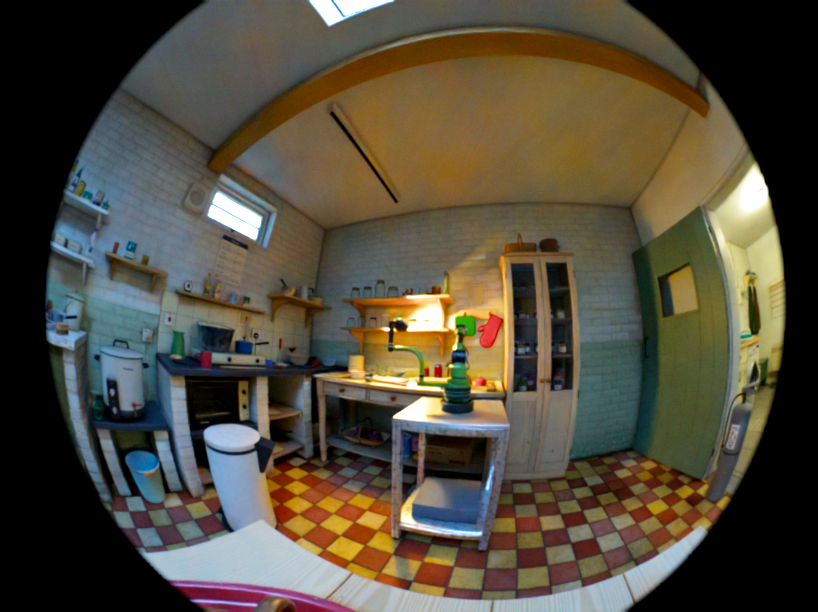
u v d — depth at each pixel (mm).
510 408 1524
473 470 1359
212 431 679
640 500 556
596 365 1623
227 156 1143
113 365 358
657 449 890
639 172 1156
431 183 1985
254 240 1953
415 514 887
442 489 1047
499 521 909
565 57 468
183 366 804
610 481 946
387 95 1051
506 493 1223
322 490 1200
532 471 1344
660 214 1163
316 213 2476
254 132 1013
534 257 1675
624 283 1637
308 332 2580
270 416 1406
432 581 481
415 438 1756
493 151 1500
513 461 1421
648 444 1032
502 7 335
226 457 605
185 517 352
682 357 887
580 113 904
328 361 2218
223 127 975
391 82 949
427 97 1067
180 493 498
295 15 330
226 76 552
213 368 1002
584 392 1616
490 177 1819
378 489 1334
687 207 753
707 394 521
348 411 2290
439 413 1033
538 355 1541
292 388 1797
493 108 1092
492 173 1762
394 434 927
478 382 1631
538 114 1046
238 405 1180
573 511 799
